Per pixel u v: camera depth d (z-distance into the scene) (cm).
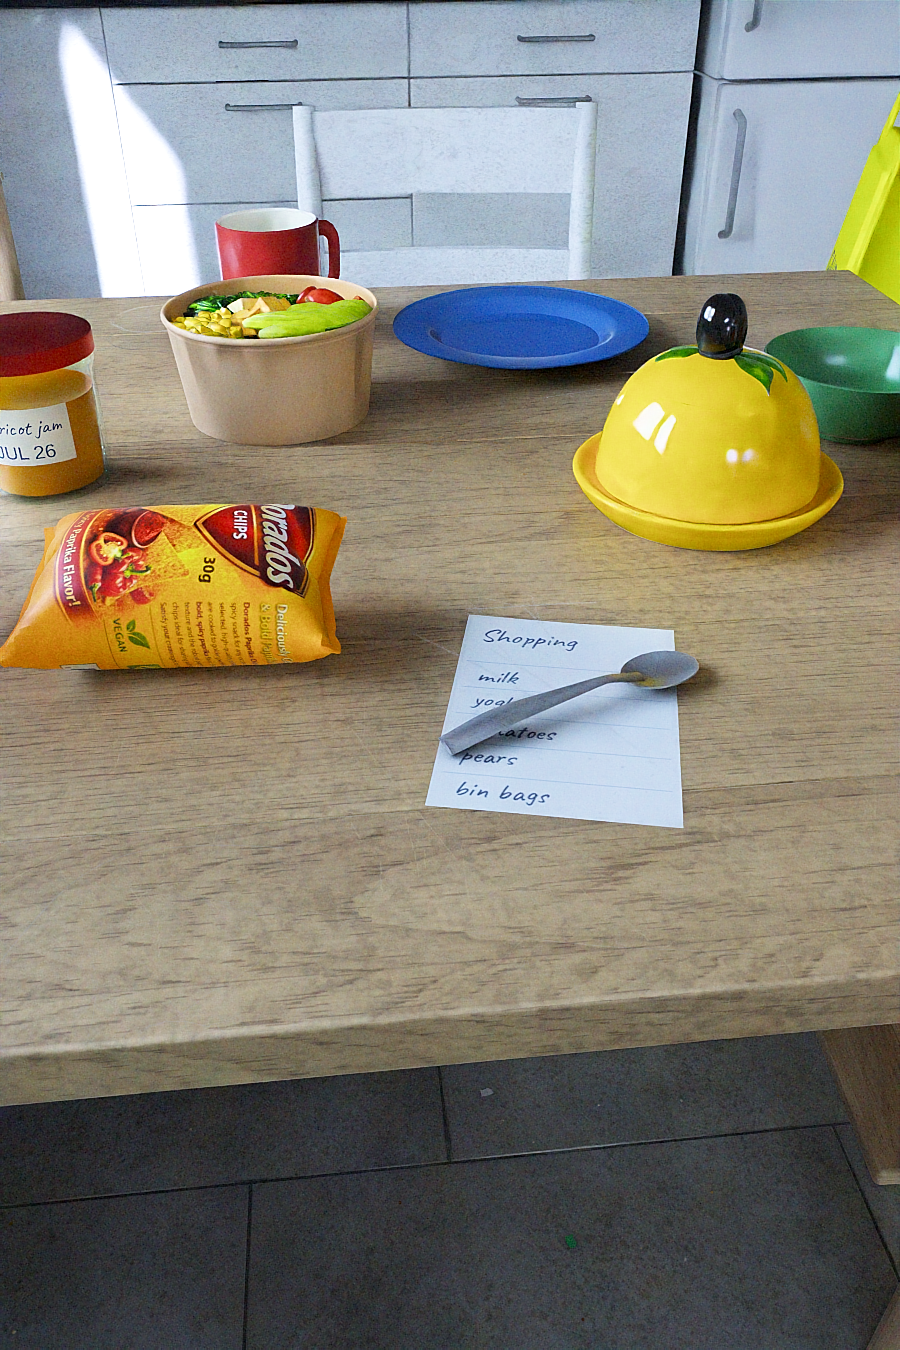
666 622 57.4
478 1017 37.6
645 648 55.3
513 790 46.7
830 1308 100.7
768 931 40.3
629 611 58.2
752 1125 115.7
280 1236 106.5
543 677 53.4
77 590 50.3
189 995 38.1
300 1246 105.7
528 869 42.9
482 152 137.0
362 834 44.6
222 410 74.9
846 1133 114.8
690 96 256.0
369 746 49.2
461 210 265.2
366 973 38.9
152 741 49.6
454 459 74.0
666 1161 112.4
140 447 76.0
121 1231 107.0
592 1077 120.5
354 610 58.5
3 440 66.2
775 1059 122.2
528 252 142.3
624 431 63.5
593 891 42.0
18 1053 36.4
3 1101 37.6
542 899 41.6
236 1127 115.9
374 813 45.8
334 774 47.6
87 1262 104.6
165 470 72.9
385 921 40.8
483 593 59.8
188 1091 119.4
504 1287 102.4
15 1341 98.9
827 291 104.2
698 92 261.5
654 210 269.7
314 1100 118.4
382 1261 104.5
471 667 54.1
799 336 79.6
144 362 89.8
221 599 50.2
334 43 242.7
